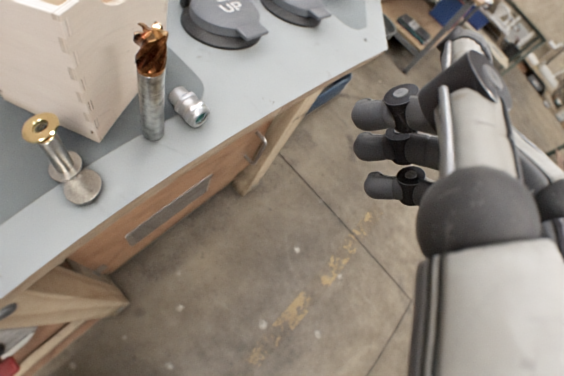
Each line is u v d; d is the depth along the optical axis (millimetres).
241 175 1020
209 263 978
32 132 150
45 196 185
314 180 1285
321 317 1035
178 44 293
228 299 949
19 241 165
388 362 1045
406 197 103
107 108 205
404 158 97
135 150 227
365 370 1000
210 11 289
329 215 1237
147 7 186
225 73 298
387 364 1040
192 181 619
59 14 107
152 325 827
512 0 2488
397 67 2046
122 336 779
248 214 1106
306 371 929
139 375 747
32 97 181
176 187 570
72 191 189
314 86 339
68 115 191
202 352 846
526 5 2403
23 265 161
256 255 1050
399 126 84
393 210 1388
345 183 1344
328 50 387
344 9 473
